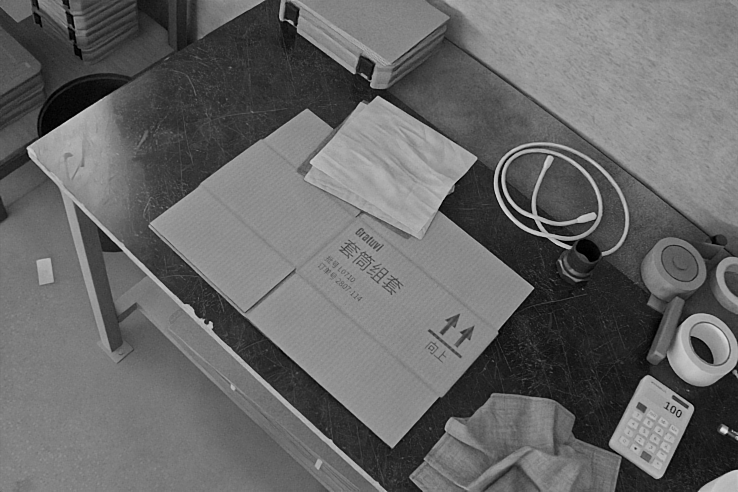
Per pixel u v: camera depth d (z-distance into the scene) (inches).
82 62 84.71
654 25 48.98
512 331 48.40
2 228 81.35
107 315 69.71
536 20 55.54
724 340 48.54
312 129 54.26
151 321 73.01
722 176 52.21
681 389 48.03
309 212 50.42
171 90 54.56
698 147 52.26
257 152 52.39
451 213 52.63
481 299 48.97
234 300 46.12
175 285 46.32
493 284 49.73
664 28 48.59
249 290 46.65
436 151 55.24
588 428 45.55
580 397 46.61
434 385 45.24
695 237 55.26
